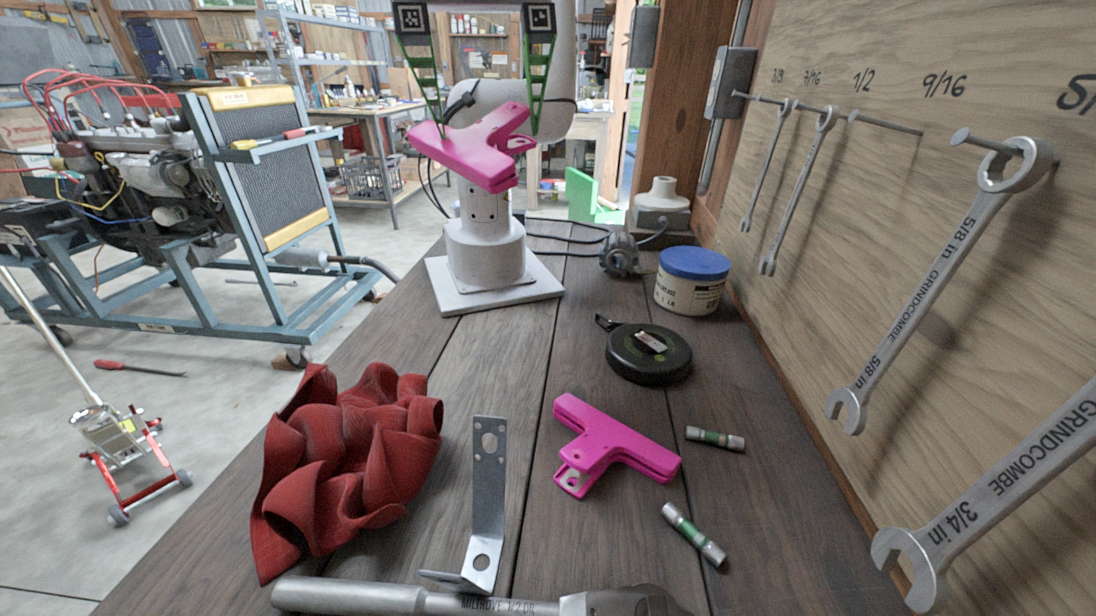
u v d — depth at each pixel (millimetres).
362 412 339
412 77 3773
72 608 997
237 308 2211
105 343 1921
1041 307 200
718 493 345
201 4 5422
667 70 795
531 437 394
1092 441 159
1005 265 219
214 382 1703
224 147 1336
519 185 4573
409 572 287
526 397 441
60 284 1702
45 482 1290
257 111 1495
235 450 1408
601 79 4934
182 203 1638
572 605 258
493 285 621
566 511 329
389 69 3672
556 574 288
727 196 666
